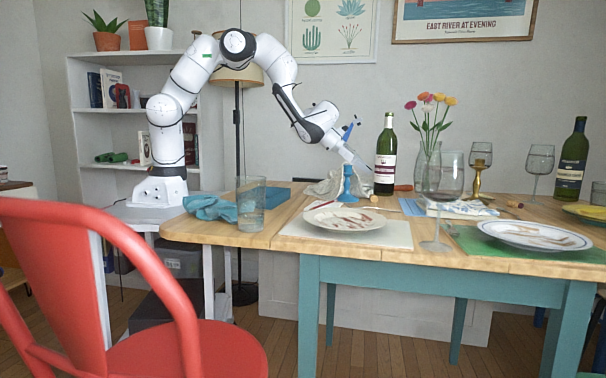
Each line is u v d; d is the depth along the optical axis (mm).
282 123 1913
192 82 1130
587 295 645
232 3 1840
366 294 1620
